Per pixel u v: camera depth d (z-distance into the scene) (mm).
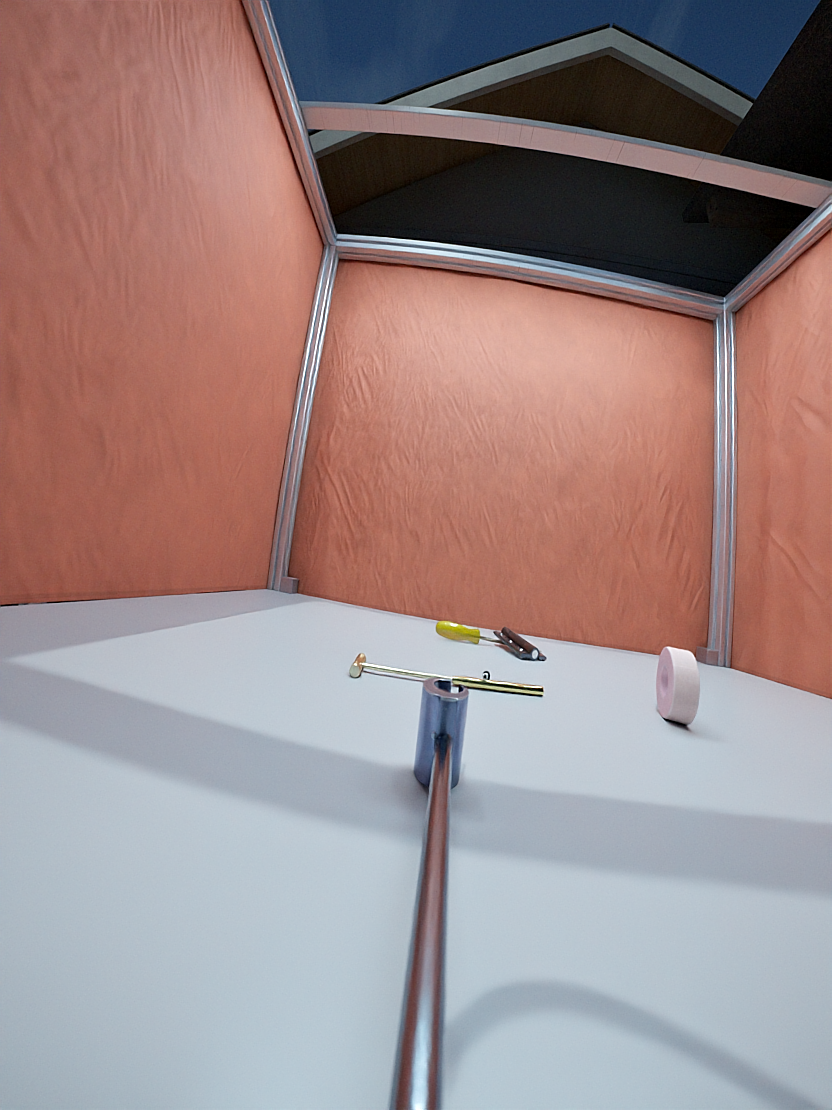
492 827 131
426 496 820
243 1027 59
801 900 107
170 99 359
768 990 78
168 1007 59
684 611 778
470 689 313
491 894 100
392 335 854
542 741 220
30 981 57
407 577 806
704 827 144
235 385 572
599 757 206
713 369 823
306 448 839
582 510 807
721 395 795
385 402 838
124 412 365
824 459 561
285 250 669
